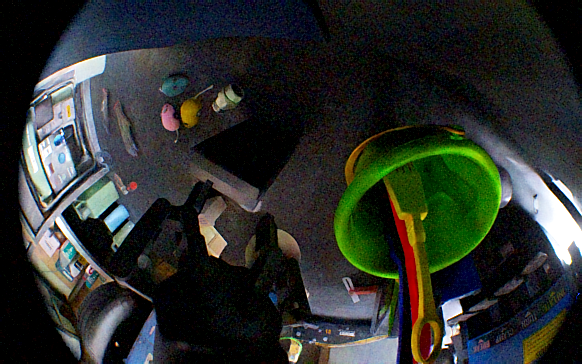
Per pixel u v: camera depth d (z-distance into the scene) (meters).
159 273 0.951
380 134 0.164
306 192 0.332
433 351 0.062
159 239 0.771
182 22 0.093
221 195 0.393
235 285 0.088
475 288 0.253
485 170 0.094
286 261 0.139
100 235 0.782
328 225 0.369
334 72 0.209
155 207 0.076
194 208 0.101
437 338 0.068
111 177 0.598
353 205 0.137
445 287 0.314
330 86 0.221
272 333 0.079
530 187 0.185
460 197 0.165
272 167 0.195
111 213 0.655
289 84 0.230
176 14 0.069
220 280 0.083
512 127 0.107
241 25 0.133
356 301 0.552
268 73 0.225
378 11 0.061
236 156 0.179
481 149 0.088
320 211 0.351
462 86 0.118
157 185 0.456
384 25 0.078
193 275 0.068
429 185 0.242
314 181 0.315
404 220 0.169
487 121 0.175
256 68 0.223
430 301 0.088
